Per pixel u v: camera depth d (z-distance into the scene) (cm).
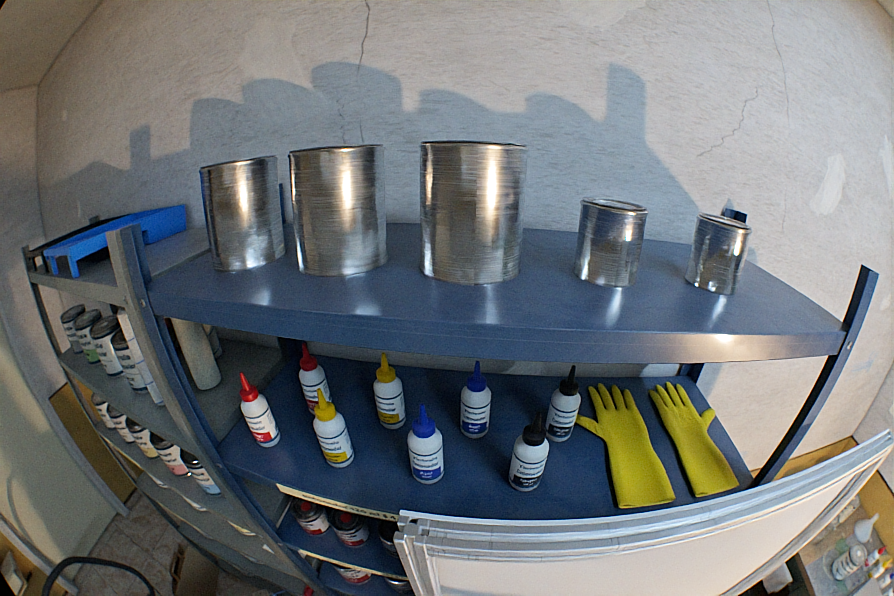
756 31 34.9
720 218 33.8
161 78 46.2
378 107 50.1
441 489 41.4
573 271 35.5
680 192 51.0
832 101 35.6
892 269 46.2
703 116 44.8
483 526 25.8
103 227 48.0
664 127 46.9
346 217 30.9
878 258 46.5
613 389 60.4
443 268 31.6
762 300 30.0
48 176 57.1
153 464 56.9
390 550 51.8
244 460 40.4
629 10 39.1
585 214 32.1
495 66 46.2
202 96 49.0
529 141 50.7
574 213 54.7
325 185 28.9
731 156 46.7
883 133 32.7
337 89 49.0
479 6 41.8
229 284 30.0
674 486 38.8
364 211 31.9
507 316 25.9
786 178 45.9
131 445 59.0
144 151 54.0
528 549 23.4
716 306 28.3
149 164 55.4
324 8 42.3
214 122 51.5
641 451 45.8
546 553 23.1
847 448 75.5
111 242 25.0
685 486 38.4
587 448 48.2
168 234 53.9
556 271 35.8
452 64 46.5
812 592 35.1
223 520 73.6
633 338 24.2
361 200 31.3
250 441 44.3
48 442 62.4
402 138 52.1
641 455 45.1
